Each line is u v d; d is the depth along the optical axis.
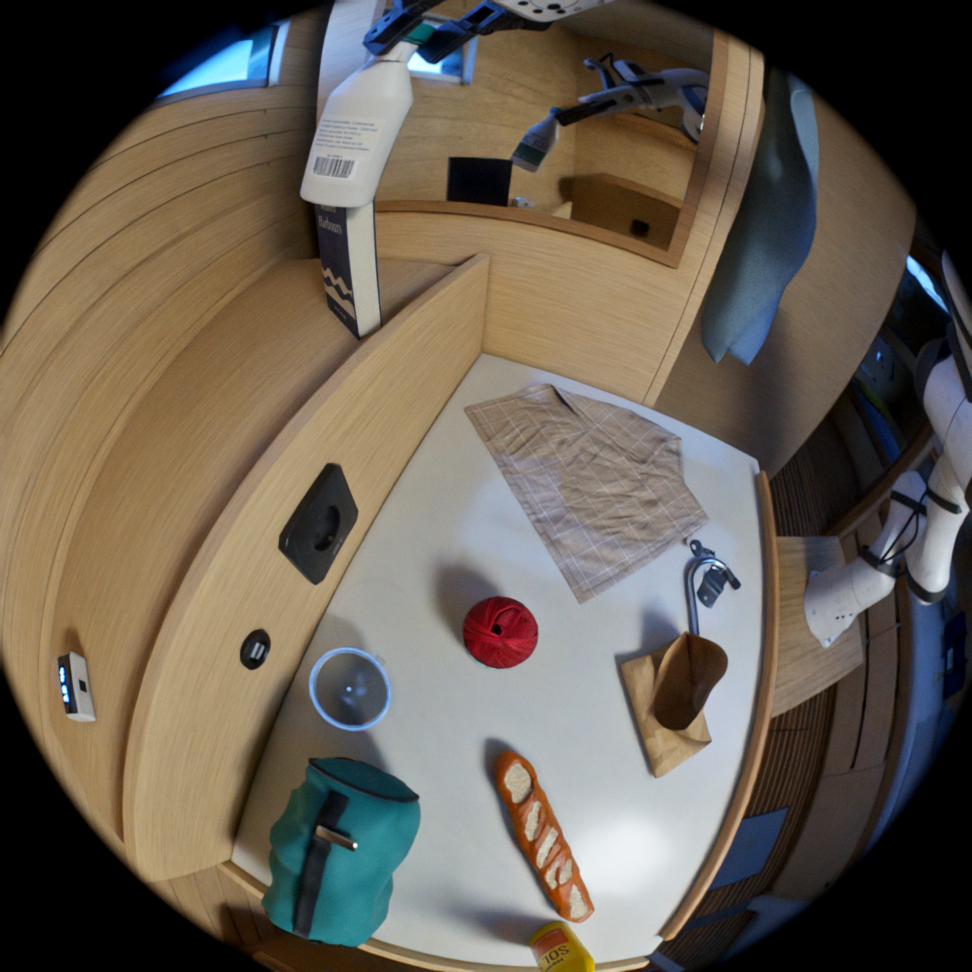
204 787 0.131
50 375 0.092
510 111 0.223
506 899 0.163
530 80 0.173
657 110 0.162
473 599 0.348
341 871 0.112
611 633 0.338
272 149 0.293
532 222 0.359
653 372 0.489
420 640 0.320
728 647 0.328
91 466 0.191
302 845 0.117
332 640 0.308
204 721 0.149
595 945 0.100
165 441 0.238
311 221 0.539
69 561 0.143
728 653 0.324
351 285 0.271
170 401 0.269
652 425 0.490
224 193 0.261
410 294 0.389
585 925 0.129
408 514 0.394
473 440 0.460
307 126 0.330
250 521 0.189
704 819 0.206
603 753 0.266
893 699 0.413
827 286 0.499
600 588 0.363
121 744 0.083
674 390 1.034
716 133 0.153
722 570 0.379
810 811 0.496
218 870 0.150
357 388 0.266
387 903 0.130
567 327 0.487
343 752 0.247
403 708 0.282
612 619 0.346
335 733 0.257
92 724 0.074
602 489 0.435
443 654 0.315
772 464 1.125
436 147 0.286
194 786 0.119
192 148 0.127
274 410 0.265
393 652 0.311
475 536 0.387
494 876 0.183
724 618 0.349
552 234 0.374
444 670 0.307
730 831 0.175
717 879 0.444
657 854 0.187
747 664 0.315
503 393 0.516
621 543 0.395
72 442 0.153
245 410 0.264
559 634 0.335
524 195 0.327
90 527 0.172
